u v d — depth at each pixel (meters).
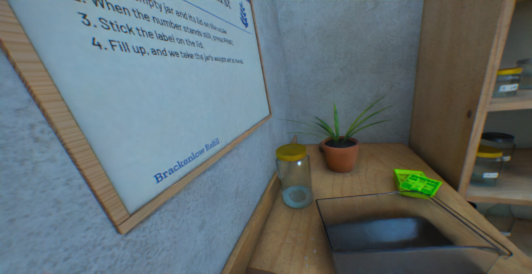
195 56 0.293
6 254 0.120
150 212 0.203
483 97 0.423
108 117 0.174
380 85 0.804
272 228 0.487
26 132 0.131
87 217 0.160
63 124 0.141
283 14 0.847
